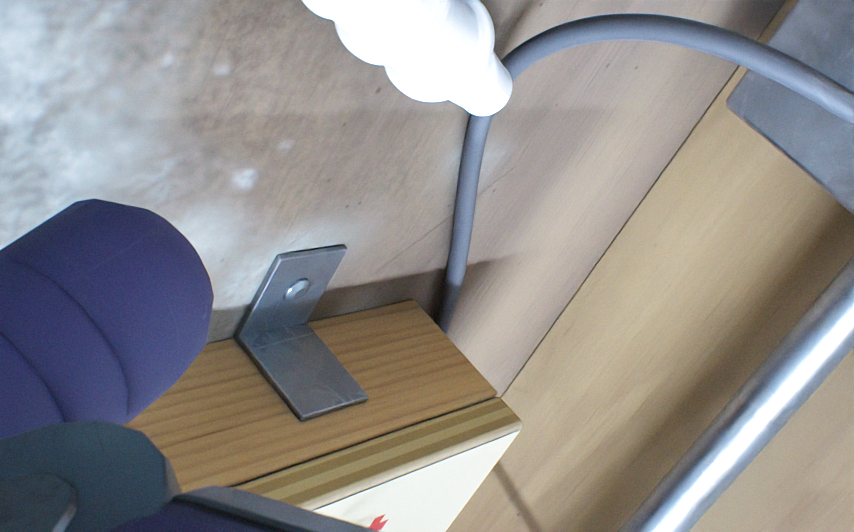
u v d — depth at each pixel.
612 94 0.346
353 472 0.281
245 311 0.294
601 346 0.440
